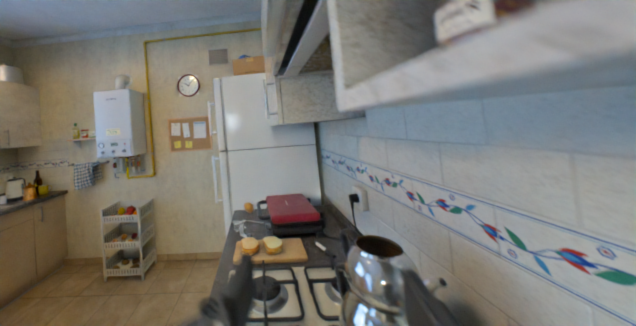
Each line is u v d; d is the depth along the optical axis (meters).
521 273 0.342
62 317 1.716
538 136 0.307
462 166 0.426
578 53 0.052
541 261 0.315
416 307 0.103
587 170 0.263
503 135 0.350
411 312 0.110
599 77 0.091
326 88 0.799
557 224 0.295
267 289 0.653
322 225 1.030
